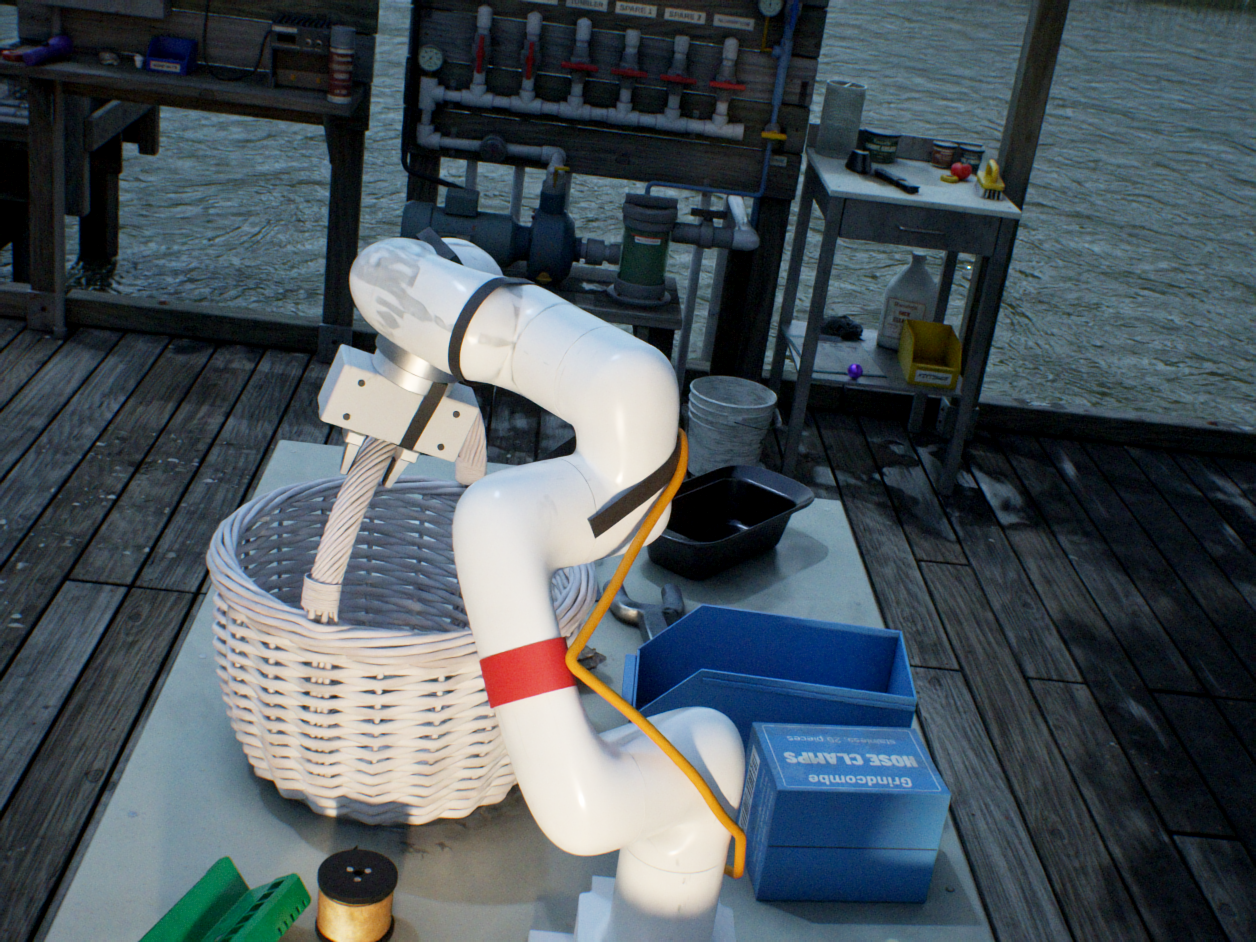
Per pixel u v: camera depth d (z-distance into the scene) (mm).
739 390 4687
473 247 1314
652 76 4698
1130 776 3411
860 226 4387
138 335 5066
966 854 3095
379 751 1413
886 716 1585
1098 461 5143
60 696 3167
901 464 4897
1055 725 3567
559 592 1597
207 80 4525
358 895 1313
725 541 1993
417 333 1220
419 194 4842
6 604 3462
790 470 4668
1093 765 3432
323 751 1428
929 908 1488
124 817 1457
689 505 2145
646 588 2007
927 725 3495
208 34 4660
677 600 1934
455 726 1416
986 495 4757
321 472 2200
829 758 1475
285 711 1421
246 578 1426
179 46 4658
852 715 1586
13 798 2886
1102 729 3578
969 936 1458
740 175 4819
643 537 1162
